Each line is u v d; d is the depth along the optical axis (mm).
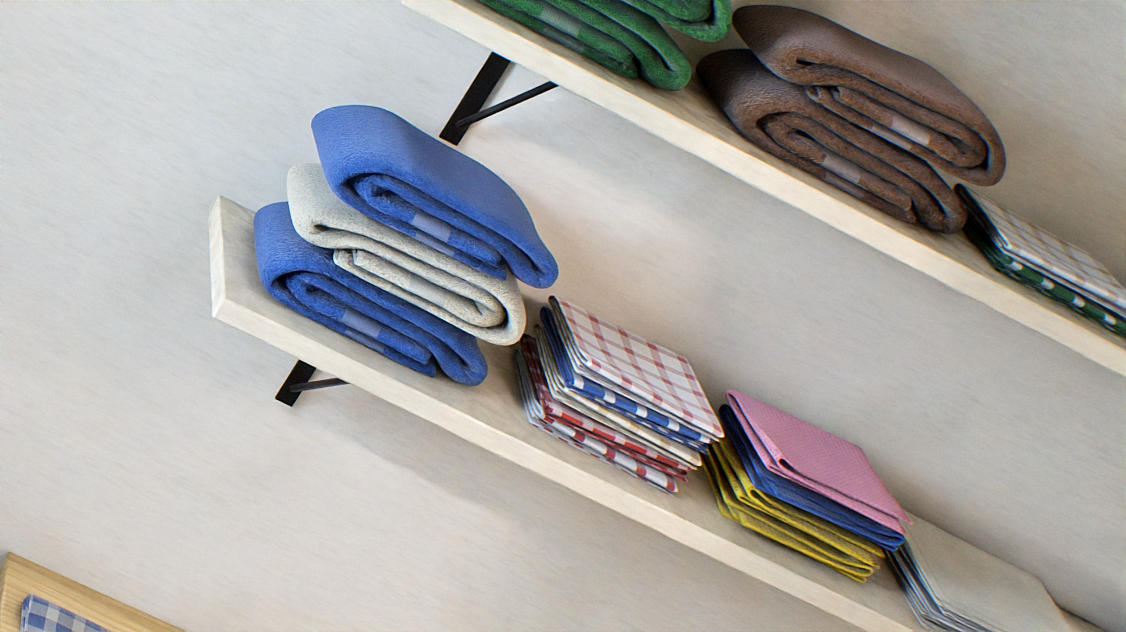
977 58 1997
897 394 2149
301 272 1902
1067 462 2175
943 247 1845
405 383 1890
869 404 2155
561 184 2066
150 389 2178
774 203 2067
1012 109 2017
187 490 2227
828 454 2055
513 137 2048
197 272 2121
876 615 1968
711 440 1949
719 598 2259
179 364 2165
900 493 2197
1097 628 2244
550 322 2044
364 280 1906
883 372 2139
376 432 2190
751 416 2034
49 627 2152
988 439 2167
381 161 1851
